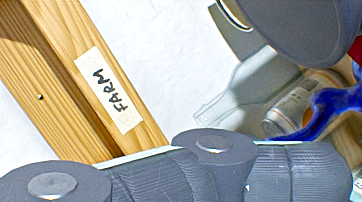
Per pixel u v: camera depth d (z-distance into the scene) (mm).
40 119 574
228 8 603
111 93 451
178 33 640
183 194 103
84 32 432
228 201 113
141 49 623
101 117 453
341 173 117
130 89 458
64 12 422
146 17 618
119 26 606
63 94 580
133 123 465
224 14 600
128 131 465
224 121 691
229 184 111
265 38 226
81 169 101
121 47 612
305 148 120
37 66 562
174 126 661
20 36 548
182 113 663
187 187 104
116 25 605
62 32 424
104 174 100
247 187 113
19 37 548
